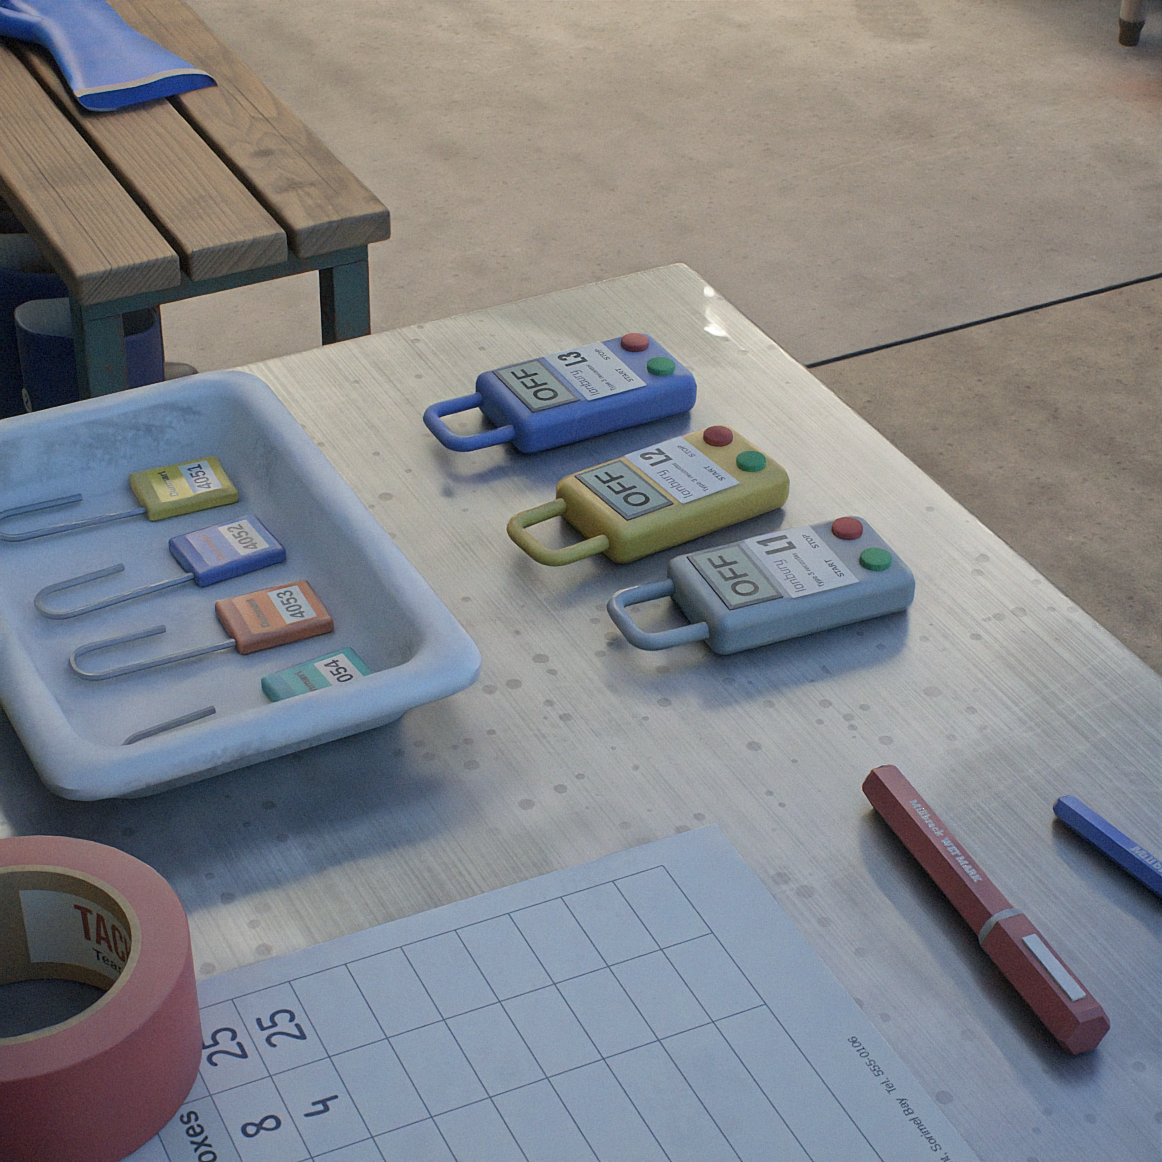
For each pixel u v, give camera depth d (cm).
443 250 313.1
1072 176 333.5
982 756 94.5
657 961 84.8
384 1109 79.2
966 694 97.6
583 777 93.0
